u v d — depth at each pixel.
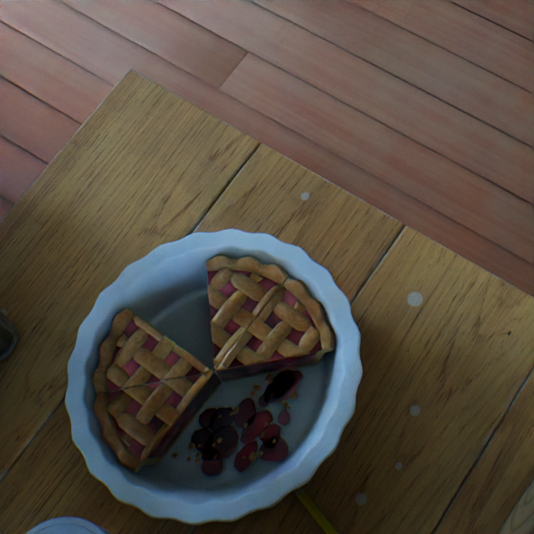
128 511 1.052
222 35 2.204
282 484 1.008
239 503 1.004
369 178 2.036
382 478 1.046
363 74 2.137
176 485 1.045
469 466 1.045
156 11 2.244
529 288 1.916
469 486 1.036
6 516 1.060
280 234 1.167
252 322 1.085
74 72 2.195
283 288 1.103
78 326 1.140
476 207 1.993
